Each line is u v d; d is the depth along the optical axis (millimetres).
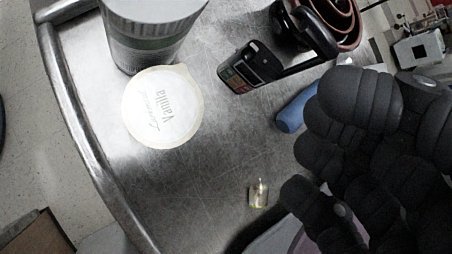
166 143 182
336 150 100
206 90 268
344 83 54
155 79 181
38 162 893
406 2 2682
